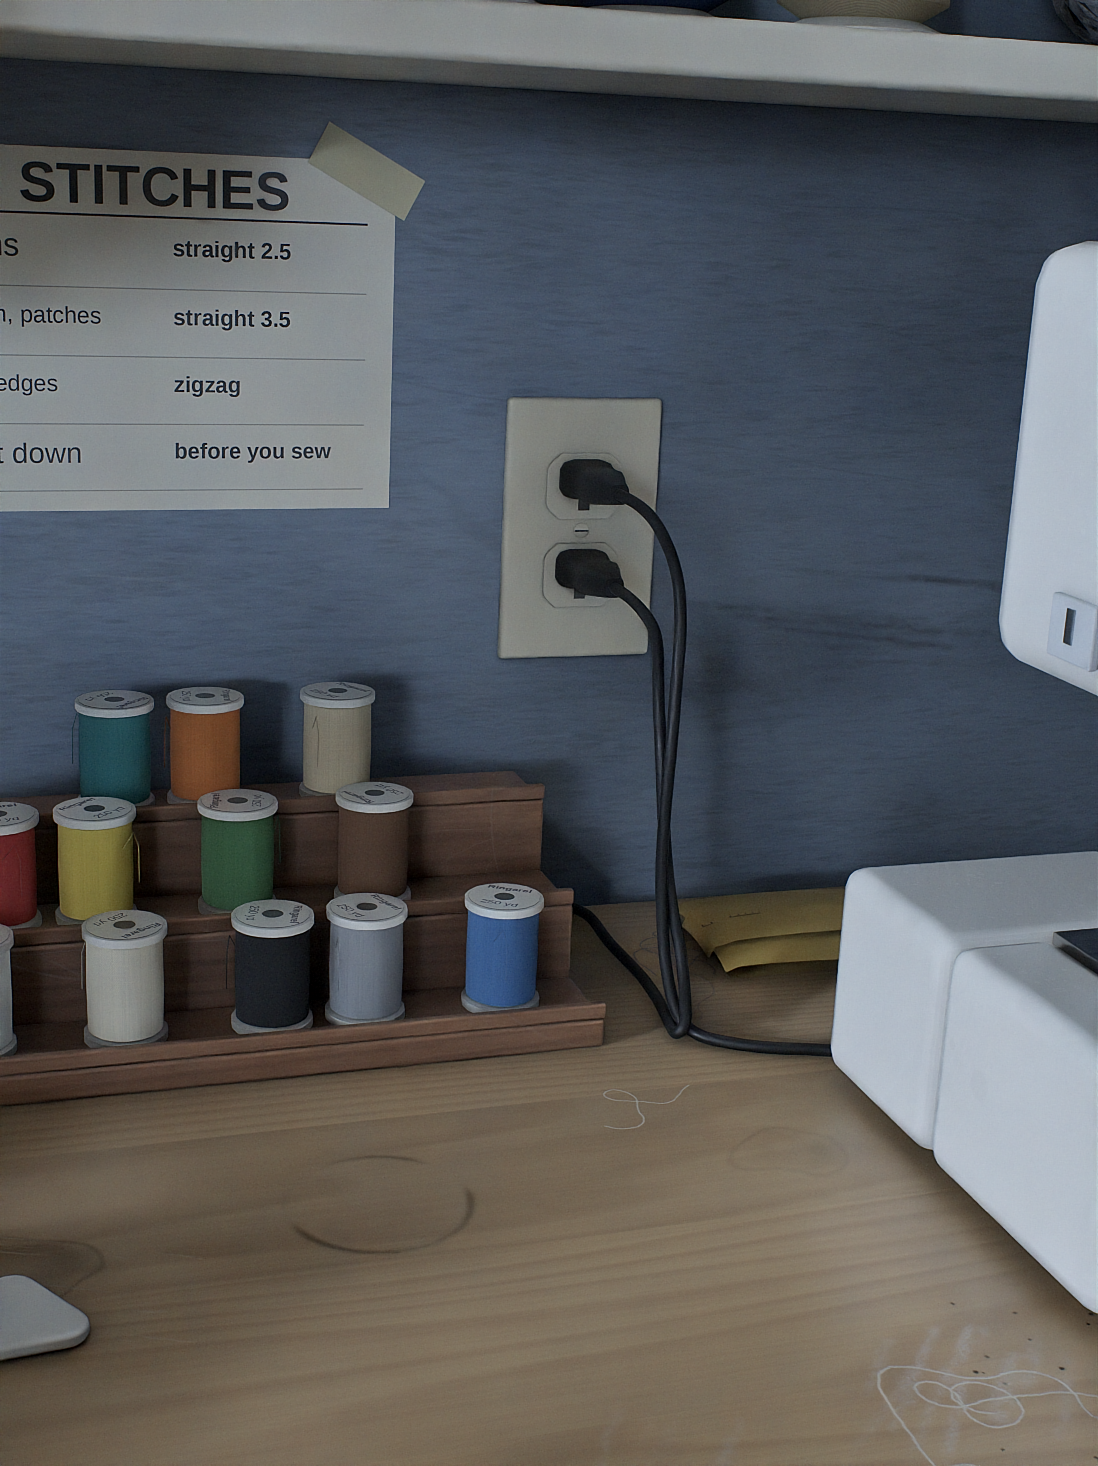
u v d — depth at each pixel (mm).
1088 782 962
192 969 716
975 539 904
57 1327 530
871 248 848
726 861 910
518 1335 547
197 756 749
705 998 779
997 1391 531
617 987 786
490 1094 690
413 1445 497
